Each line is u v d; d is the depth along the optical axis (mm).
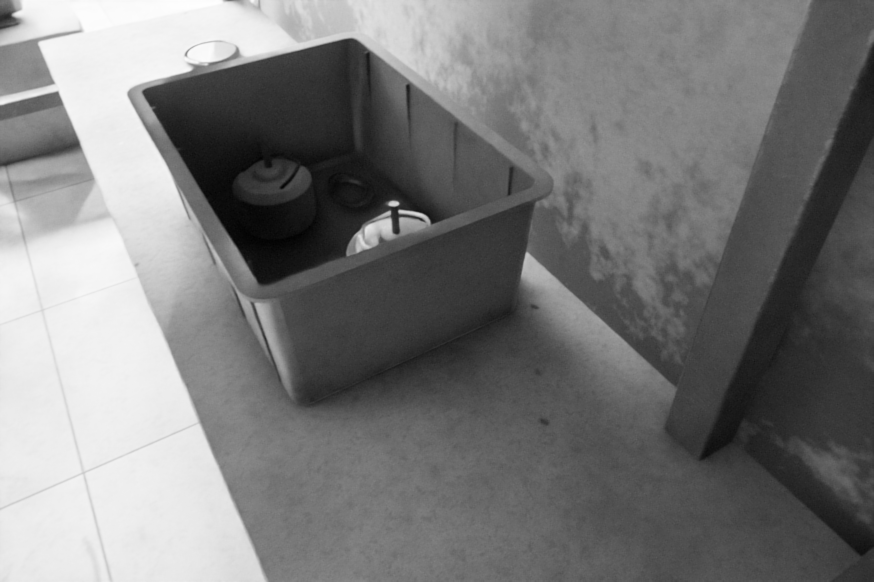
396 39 902
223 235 525
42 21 1310
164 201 818
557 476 539
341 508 522
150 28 1198
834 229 452
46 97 1228
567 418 579
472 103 794
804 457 548
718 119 501
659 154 565
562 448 557
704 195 539
